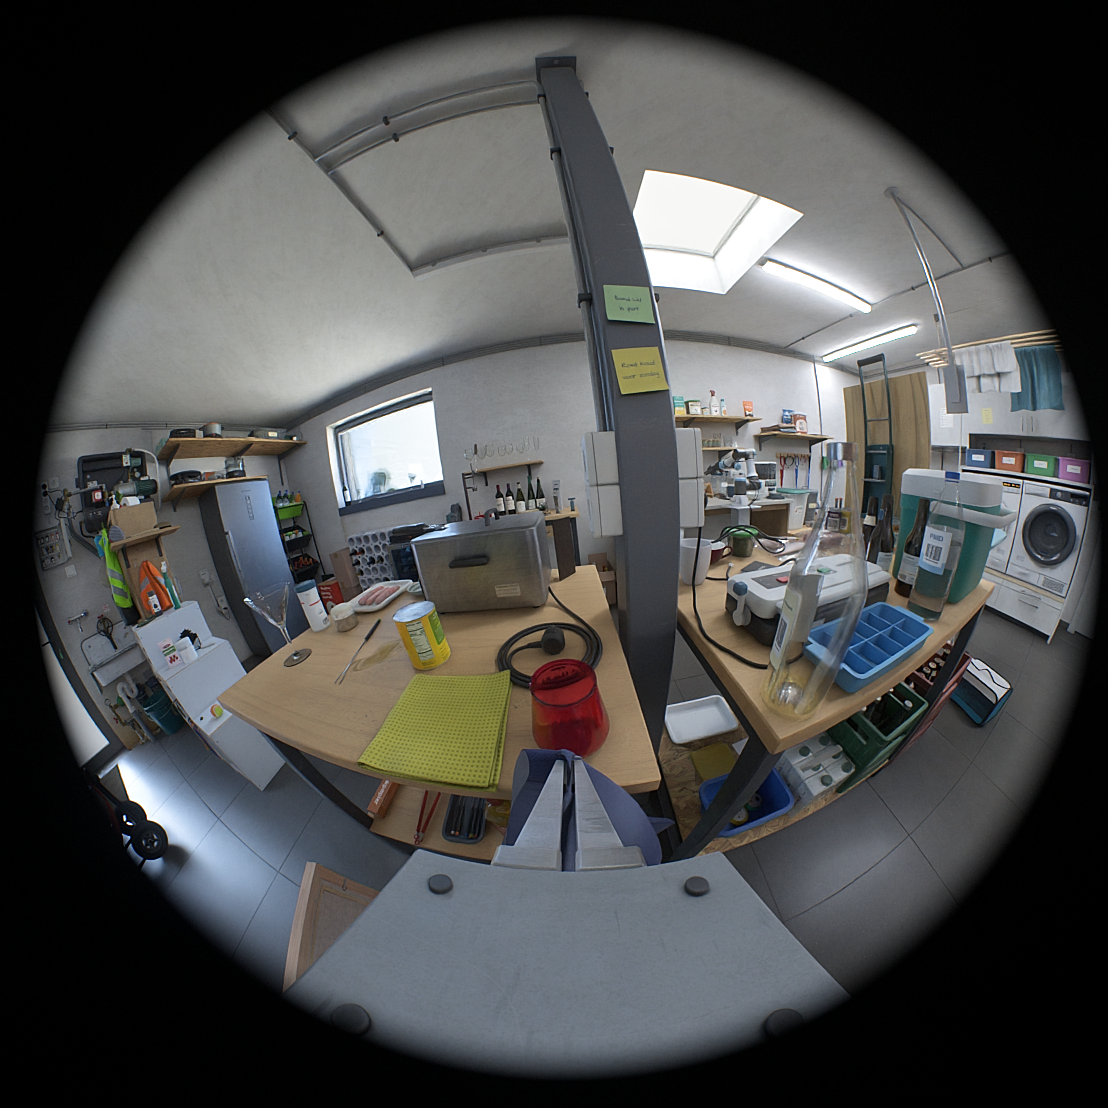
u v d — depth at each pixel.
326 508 2.384
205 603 1.134
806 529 1.925
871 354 1.384
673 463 0.371
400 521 2.441
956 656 0.241
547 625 0.493
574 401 2.145
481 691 0.327
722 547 0.649
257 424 1.685
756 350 1.922
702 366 2.015
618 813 0.144
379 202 0.387
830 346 1.561
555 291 1.337
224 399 0.997
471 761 0.218
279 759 0.669
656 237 1.097
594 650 0.396
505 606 0.553
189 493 0.931
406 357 1.804
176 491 0.754
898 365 1.302
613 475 0.385
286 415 1.863
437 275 0.969
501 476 2.332
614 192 0.222
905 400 0.372
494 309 1.450
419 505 2.398
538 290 1.306
